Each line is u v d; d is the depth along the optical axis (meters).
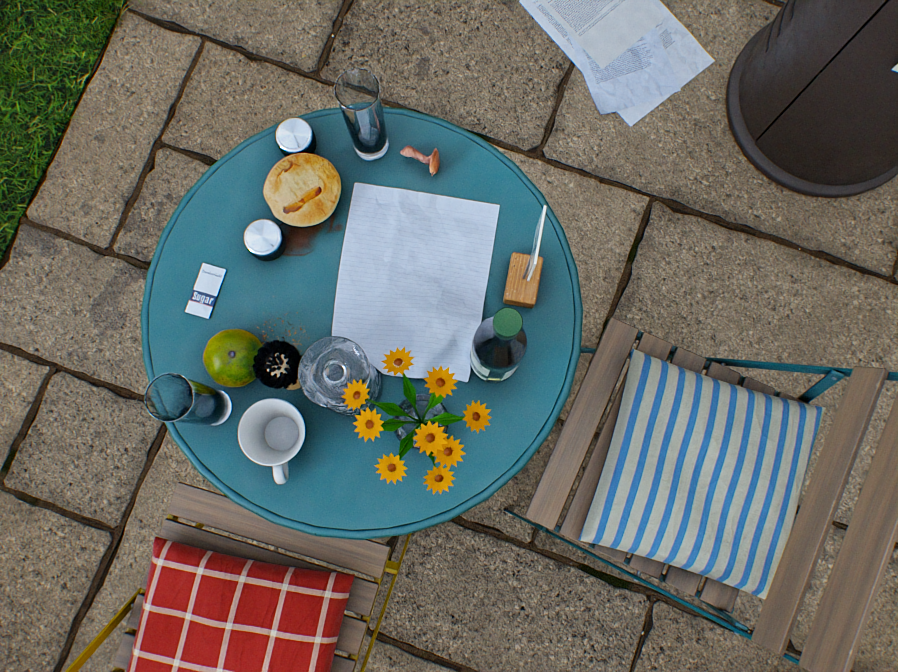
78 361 1.792
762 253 1.826
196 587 1.212
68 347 1.797
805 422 1.262
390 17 1.926
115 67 1.907
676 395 1.254
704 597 1.270
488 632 1.693
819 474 1.065
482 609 1.701
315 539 1.287
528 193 1.098
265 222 1.058
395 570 1.538
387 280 1.073
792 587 1.022
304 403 1.052
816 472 1.070
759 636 1.030
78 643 1.693
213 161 1.872
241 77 1.902
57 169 1.865
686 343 1.793
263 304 1.074
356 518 1.027
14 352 1.794
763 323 1.800
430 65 1.905
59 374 1.786
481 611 1.700
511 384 1.055
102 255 1.834
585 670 1.680
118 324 1.805
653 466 1.233
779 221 1.839
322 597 1.219
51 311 1.811
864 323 1.799
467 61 1.907
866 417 1.045
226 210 1.095
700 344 1.792
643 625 1.696
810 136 1.654
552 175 1.859
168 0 1.934
